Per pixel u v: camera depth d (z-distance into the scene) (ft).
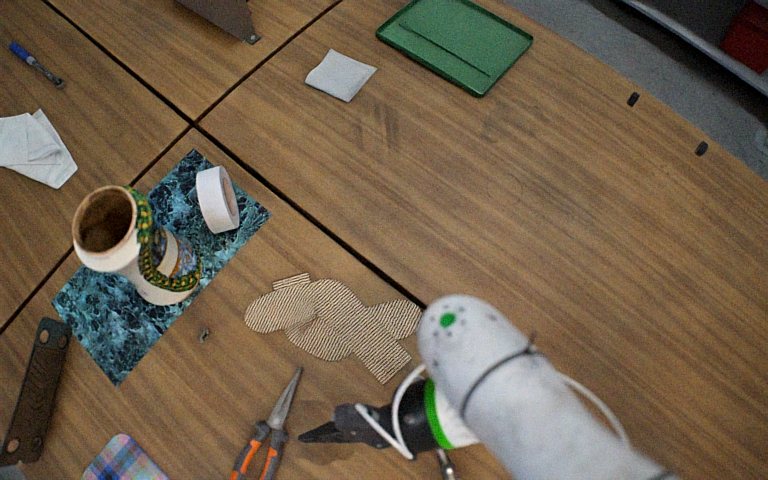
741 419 2.481
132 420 2.479
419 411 1.928
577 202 2.999
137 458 2.391
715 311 2.734
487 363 1.402
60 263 2.851
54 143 3.091
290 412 2.530
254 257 2.850
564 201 3.000
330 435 2.220
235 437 2.471
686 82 6.922
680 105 6.737
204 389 2.562
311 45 3.455
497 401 1.311
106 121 3.225
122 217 2.337
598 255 2.870
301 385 2.585
